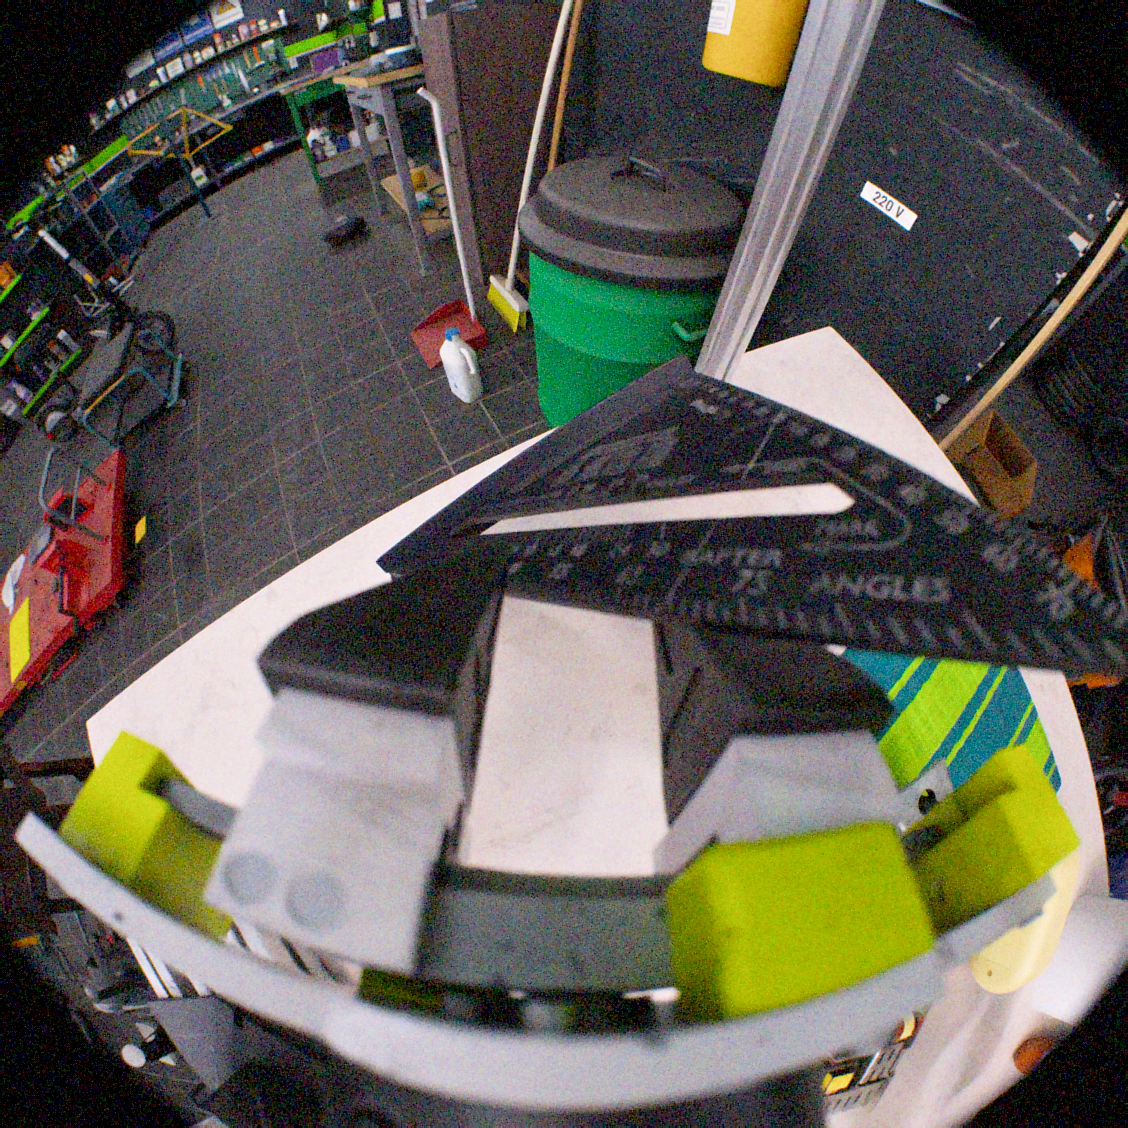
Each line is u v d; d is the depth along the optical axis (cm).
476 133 75.3
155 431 116.8
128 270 187.7
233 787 20.6
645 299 59.0
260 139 232.1
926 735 22.7
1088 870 16.0
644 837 21.2
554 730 23.1
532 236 55.2
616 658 24.5
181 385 124.7
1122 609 24.5
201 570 98.6
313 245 156.5
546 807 21.7
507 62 57.2
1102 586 32.0
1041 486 121.2
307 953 16.5
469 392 112.9
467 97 63.7
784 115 9.4
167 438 115.3
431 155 199.9
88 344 140.9
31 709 75.2
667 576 7.7
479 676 6.4
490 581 7.4
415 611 5.9
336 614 5.4
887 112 25.5
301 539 102.5
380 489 107.7
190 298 150.1
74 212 93.9
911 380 52.8
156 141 141.4
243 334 133.1
